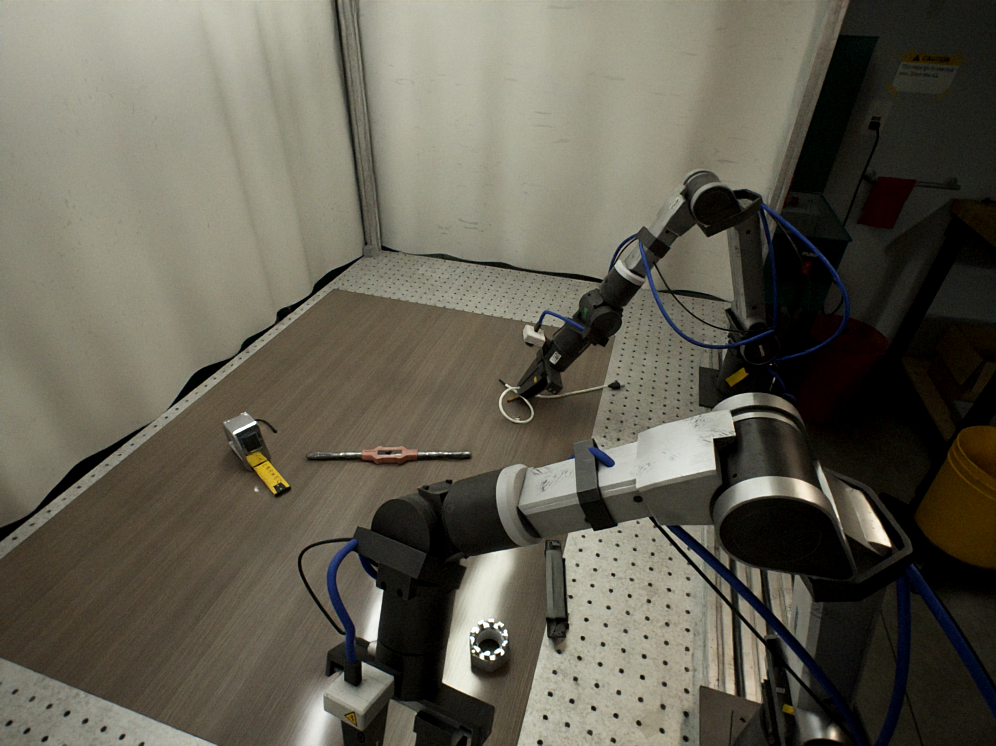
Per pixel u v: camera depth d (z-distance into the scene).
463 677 0.632
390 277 1.488
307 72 1.248
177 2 0.890
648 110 1.242
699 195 0.789
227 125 1.042
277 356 1.161
